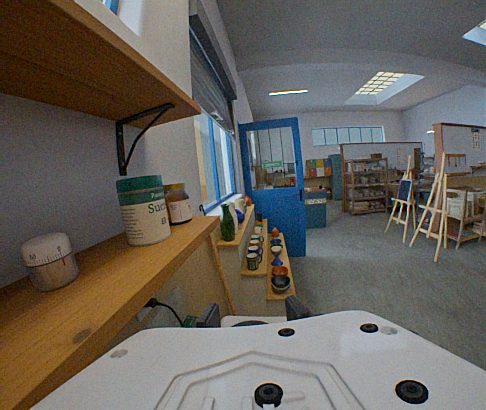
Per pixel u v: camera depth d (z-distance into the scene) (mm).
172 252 234
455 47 1462
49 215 194
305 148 6757
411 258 1789
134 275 171
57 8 62
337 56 2480
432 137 4290
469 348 475
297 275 2102
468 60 1595
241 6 1614
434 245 1872
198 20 802
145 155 465
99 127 300
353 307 1344
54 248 131
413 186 3538
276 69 2843
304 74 3541
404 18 1365
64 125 218
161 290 470
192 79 919
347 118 6228
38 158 176
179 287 575
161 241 281
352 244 2651
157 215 277
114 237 319
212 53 1175
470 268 1126
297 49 2591
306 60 2606
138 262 204
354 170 4066
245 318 480
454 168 1758
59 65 122
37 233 170
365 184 4003
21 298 98
